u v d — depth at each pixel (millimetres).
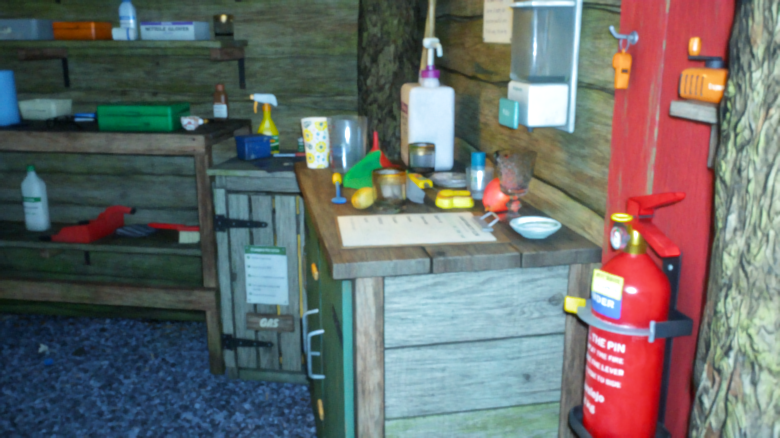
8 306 3233
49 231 2931
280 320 2485
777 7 557
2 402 2465
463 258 1246
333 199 1648
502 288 1304
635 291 1000
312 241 1892
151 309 3126
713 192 958
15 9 2874
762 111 580
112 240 2801
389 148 2548
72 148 2461
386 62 2468
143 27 2605
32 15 2867
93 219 3014
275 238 2618
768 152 578
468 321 1308
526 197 1670
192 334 3004
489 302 1306
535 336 1346
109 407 2422
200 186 2471
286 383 2586
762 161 582
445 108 1955
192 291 2527
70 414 2372
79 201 3045
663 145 1066
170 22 2576
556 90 1366
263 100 2645
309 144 2046
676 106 874
